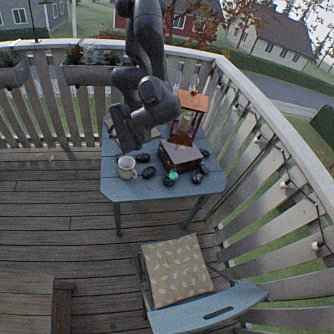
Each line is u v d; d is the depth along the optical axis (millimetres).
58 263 1158
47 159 1707
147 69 803
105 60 1044
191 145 966
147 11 505
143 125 624
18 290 668
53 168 1655
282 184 710
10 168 1554
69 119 1514
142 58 765
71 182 1600
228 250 1178
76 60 1011
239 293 574
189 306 552
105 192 817
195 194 896
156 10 514
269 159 832
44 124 1498
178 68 1328
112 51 1129
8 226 1226
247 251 979
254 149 940
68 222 1366
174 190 890
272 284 762
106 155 955
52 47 1001
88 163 1770
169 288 786
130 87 838
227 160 1211
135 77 807
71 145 1886
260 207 894
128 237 1388
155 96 565
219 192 932
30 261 1120
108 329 960
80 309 1003
